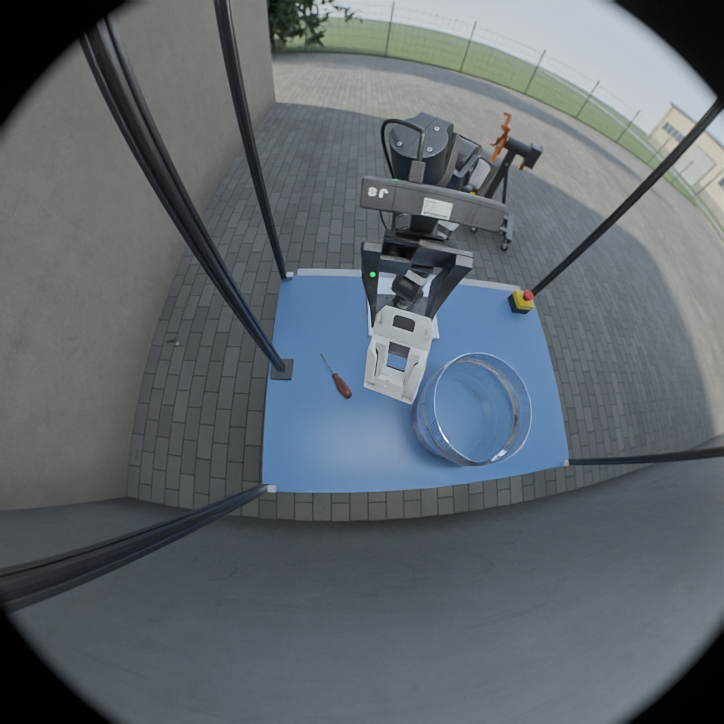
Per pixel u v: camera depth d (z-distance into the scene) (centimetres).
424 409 53.1
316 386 67.1
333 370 69.1
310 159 221.2
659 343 202.0
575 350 176.9
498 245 204.3
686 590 21.1
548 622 31.4
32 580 5.0
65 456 71.8
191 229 20.4
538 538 75.1
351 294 77.7
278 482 58.0
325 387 67.3
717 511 40.3
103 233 87.6
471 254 23.5
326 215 191.6
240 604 42.3
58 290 67.9
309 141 236.0
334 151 230.8
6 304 43.8
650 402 172.3
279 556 72.8
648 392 175.8
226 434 129.5
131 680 13.7
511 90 536.9
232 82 24.5
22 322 52.0
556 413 72.5
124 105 8.3
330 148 232.8
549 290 194.8
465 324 78.9
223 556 66.1
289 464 59.8
